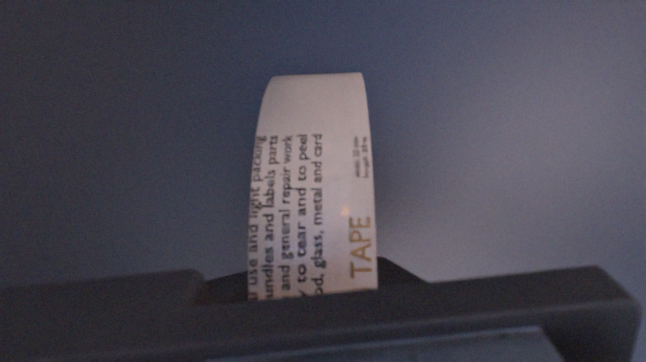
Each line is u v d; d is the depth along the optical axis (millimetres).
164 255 196
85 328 54
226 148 188
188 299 58
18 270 199
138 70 184
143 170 190
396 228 191
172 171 190
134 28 182
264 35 181
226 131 187
